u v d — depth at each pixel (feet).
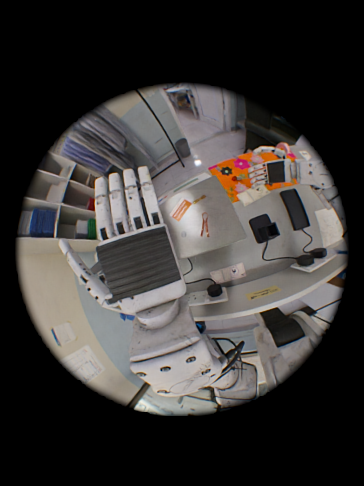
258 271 0.968
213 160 3.762
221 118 2.416
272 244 0.889
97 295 0.230
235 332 3.218
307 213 0.620
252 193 0.951
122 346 2.419
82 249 2.400
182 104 3.280
